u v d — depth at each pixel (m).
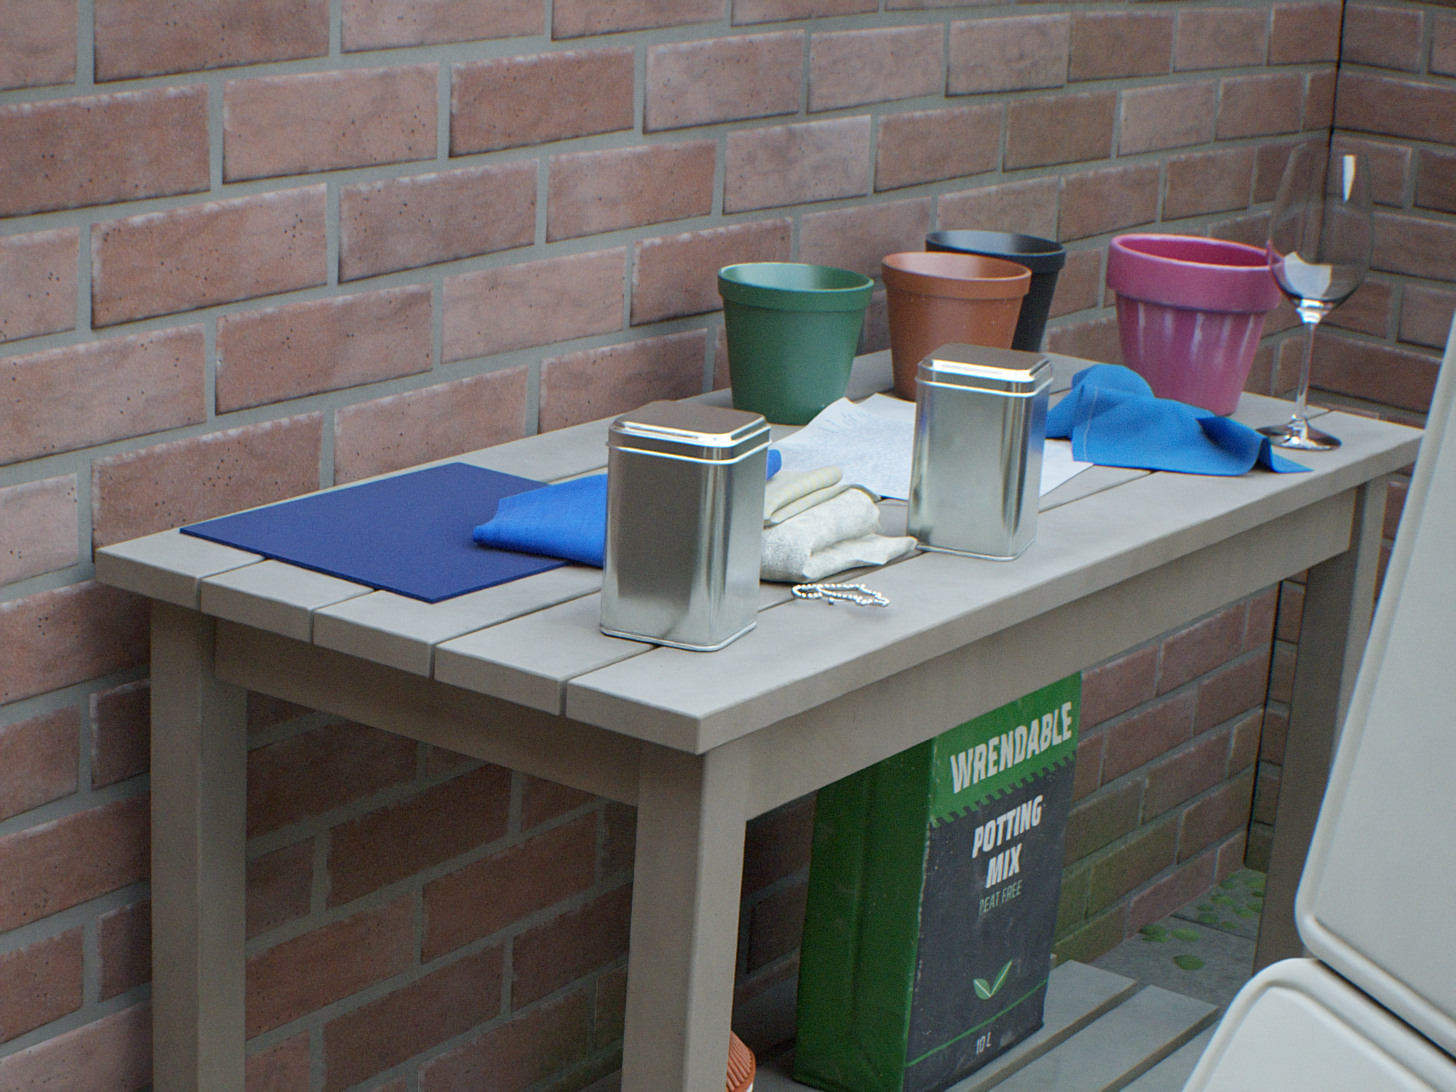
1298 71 3.027
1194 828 3.313
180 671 1.821
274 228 1.856
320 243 1.895
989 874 2.306
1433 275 3.105
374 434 1.993
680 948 1.631
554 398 2.140
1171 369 2.259
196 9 1.747
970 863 2.274
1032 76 2.568
